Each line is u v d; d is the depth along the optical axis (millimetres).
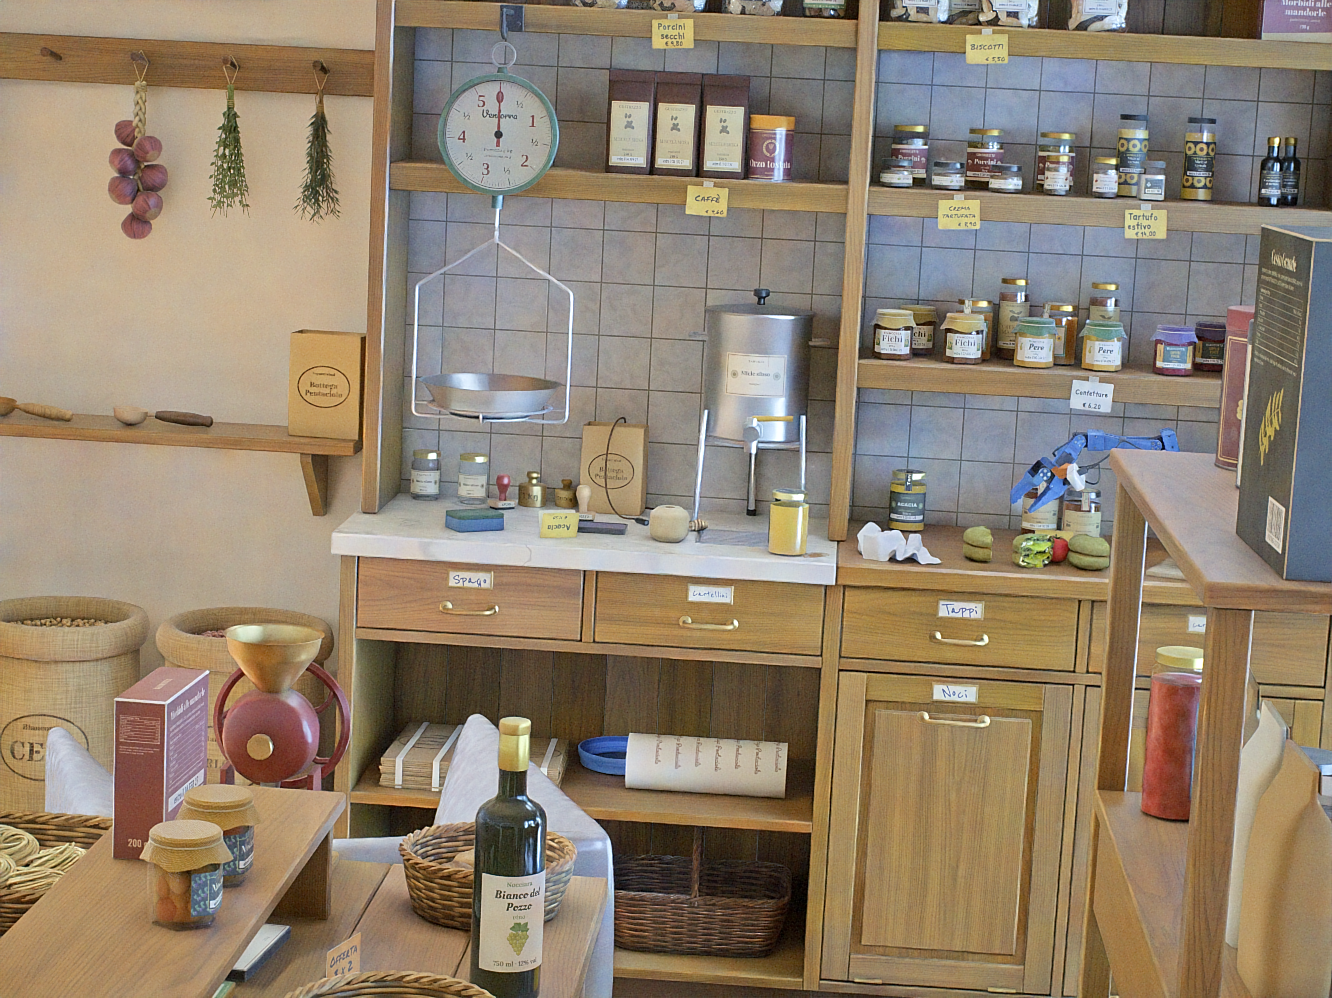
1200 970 2181
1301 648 4659
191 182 5138
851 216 4780
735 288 5083
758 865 5121
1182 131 4977
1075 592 4641
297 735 3040
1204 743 2150
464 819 3809
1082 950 2962
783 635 4720
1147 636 4674
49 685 4900
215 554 5254
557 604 4740
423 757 4877
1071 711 4719
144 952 2415
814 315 4919
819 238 5057
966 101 4996
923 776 4746
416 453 5094
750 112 5028
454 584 4745
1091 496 4881
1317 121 4957
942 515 5125
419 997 2496
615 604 4732
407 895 3064
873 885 4785
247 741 3041
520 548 4691
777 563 4663
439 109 5068
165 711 2659
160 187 5071
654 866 5134
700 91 4845
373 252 4851
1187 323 5034
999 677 4705
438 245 5110
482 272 5113
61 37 5087
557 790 3748
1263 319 2282
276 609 5146
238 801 2600
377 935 2918
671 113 4840
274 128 5110
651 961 4879
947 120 5005
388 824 5289
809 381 5102
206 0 5080
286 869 2683
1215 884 2168
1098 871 2910
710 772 4891
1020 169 4810
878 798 4759
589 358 5125
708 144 4836
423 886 2953
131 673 4999
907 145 4917
